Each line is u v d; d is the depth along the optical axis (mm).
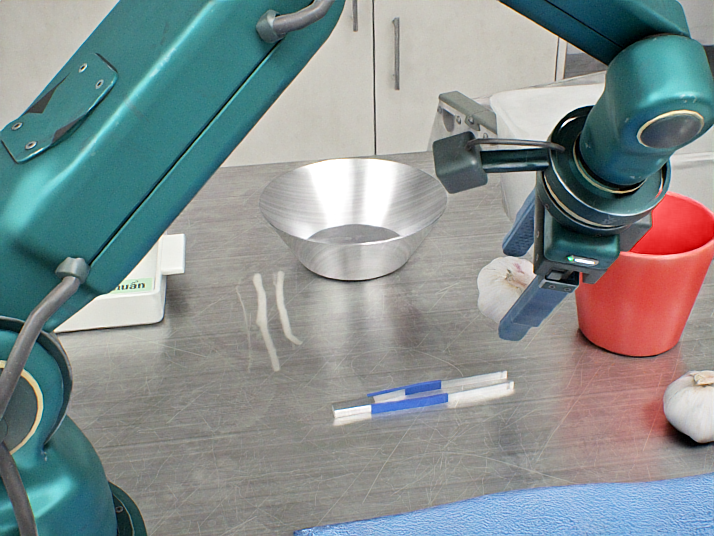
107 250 341
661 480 589
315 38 348
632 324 687
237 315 767
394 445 629
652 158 483
